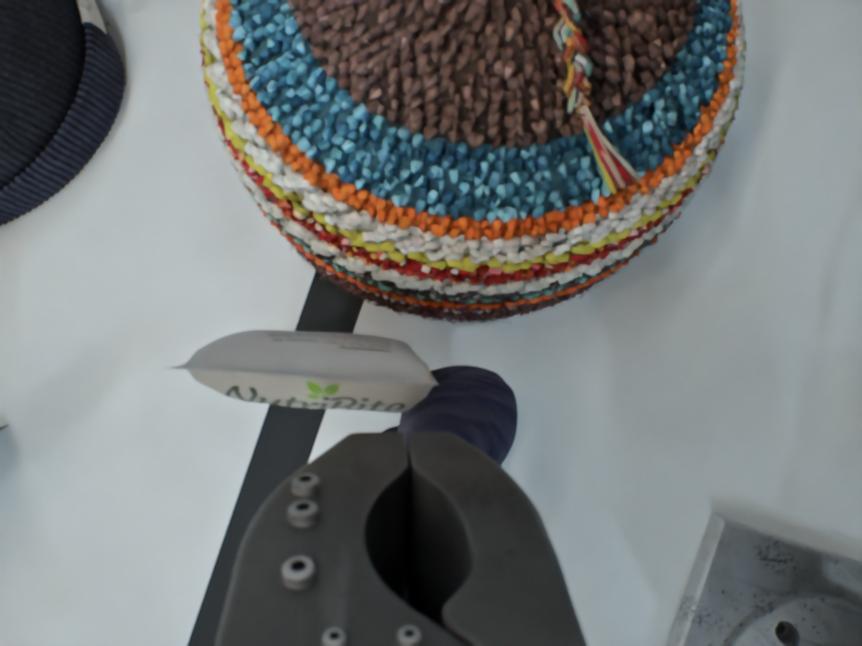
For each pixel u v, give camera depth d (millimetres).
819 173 406
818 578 387
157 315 392
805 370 405
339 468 177
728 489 403
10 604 389
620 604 400
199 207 393
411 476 183
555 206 270
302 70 247
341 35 236
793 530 404
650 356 402
